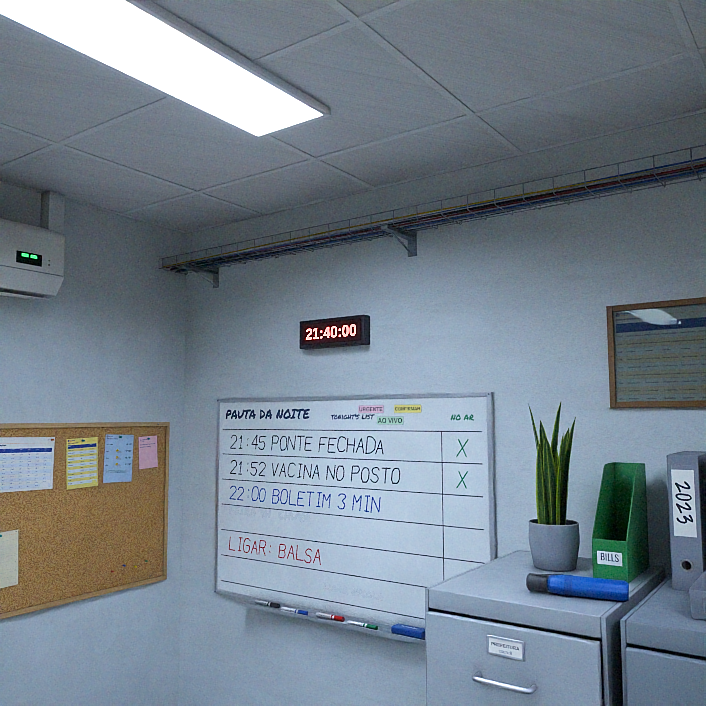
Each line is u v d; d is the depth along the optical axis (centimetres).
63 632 282.5
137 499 313.8
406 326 268.8
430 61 181.5
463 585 185.2
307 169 259.9
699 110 210.5
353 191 285.6
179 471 336.2
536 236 240.5
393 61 181.3
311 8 157.8
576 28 166.3
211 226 335.9
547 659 160.4
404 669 258.7
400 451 264.5
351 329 278.4
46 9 153.2
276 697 293.5
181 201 297.8
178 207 306.3
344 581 275.4
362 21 162.4
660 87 196.2
